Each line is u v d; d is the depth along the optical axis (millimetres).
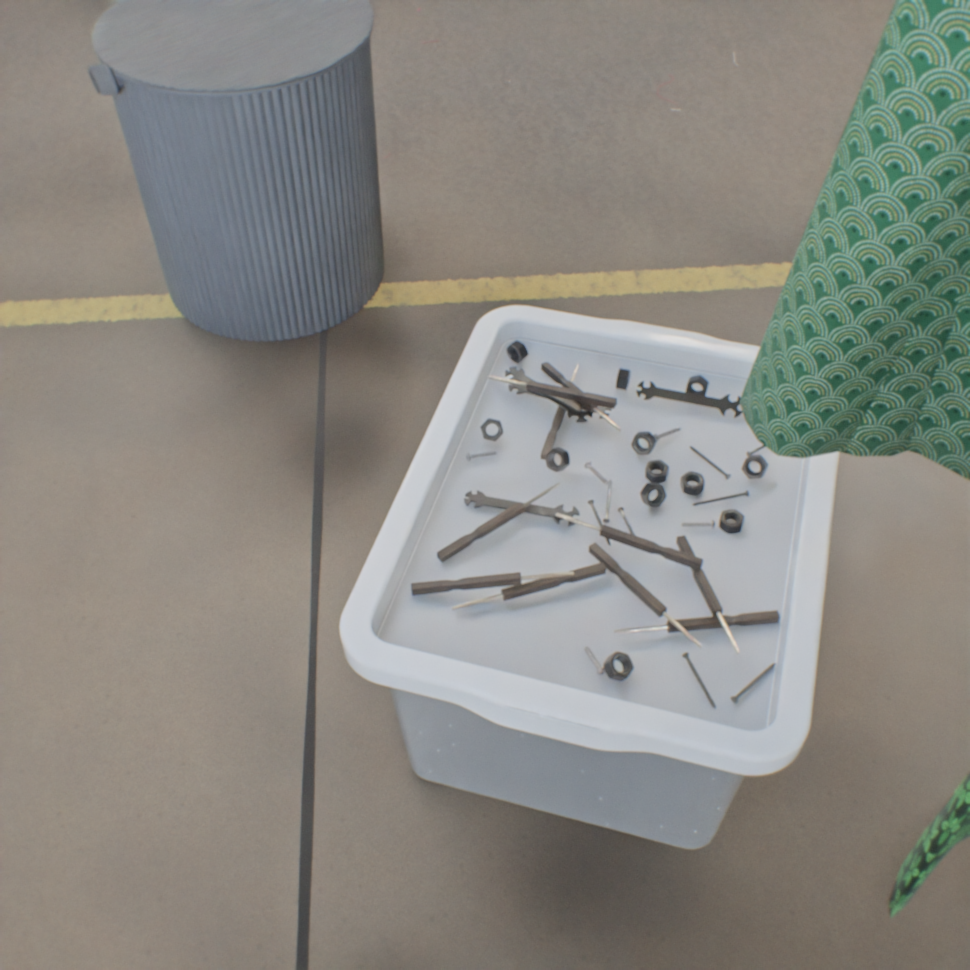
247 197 1262
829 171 681
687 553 891
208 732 1037
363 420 1320
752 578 896
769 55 1932
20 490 1247
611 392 1050
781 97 1833
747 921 915
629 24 2016
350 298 1431
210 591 1149
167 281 1445
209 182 1249
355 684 1072
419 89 1859
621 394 1048
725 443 1003
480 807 985
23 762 1018
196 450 1288
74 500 1236
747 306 1462
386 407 1335
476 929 912
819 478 935
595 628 868
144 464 1273
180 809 985
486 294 1482
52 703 1060
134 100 1209
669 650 852
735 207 1617
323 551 1184
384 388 1358
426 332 1430
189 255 1345
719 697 820
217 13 1285
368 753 1022
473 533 916
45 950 903
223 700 1061
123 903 929
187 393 1354
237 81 1170
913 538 1192
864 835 965
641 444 1006
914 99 600
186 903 928
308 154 1252
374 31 2003
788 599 867
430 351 1404
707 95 1839
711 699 813
